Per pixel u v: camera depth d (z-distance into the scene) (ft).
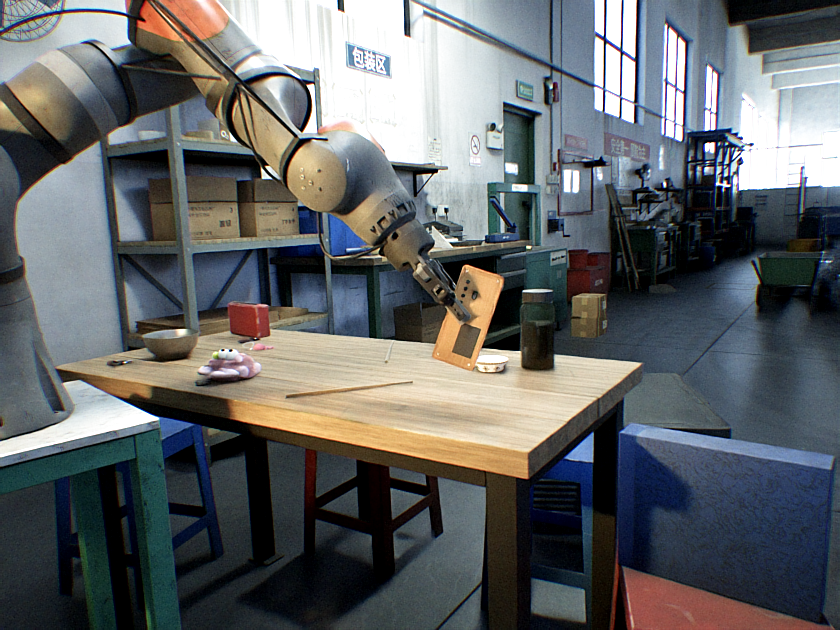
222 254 11.363
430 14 16.358
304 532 6.830
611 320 20.852
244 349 5.424
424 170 15.943
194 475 9.046
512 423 3.278
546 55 22.582
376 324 11.272
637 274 29.523
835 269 23.463
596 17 27.995
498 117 19.835
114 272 9.700
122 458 3.143
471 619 5.616
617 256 28.833
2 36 7.624
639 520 3.533
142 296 10.113
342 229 11.762
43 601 6.095
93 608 4.198
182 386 4.246
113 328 9.743
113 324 9.739
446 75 17.177
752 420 10.625
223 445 10.236
